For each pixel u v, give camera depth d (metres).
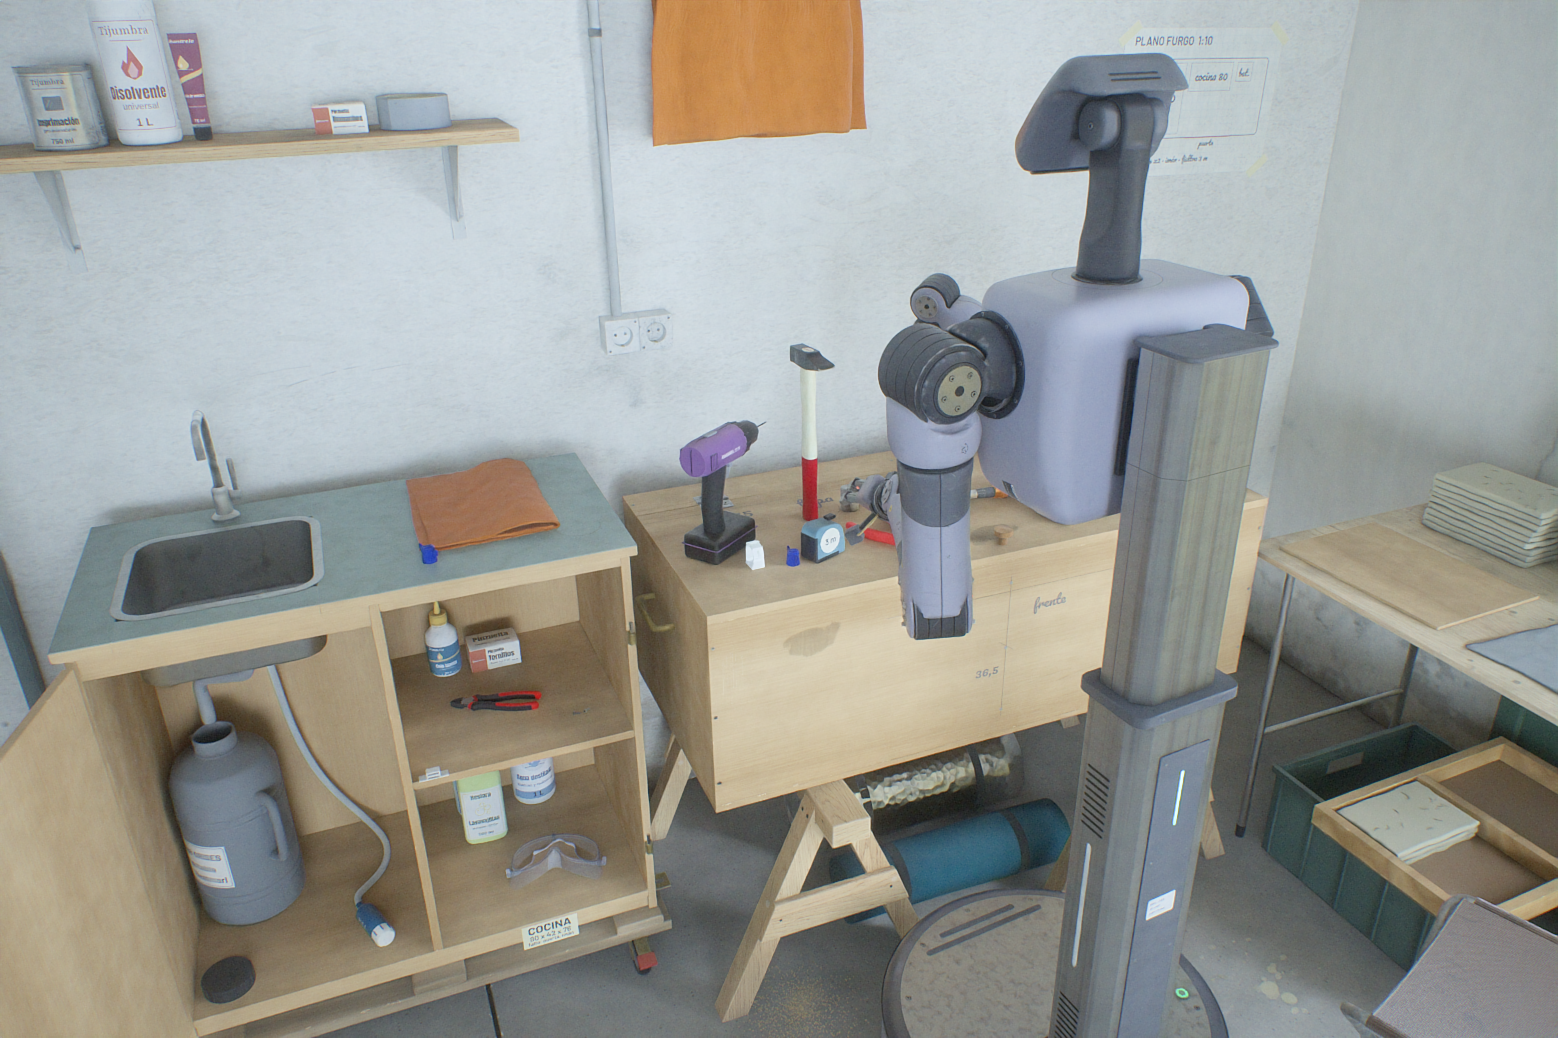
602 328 2.156
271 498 2.075
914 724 1.998
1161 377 1.193
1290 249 2.742
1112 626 1.346
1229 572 1.309
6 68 1.688
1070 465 1.277
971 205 2.375
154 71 1.646
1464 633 1.889
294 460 2.064
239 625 1.610
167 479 1.996
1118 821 1.398
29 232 1.778
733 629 1.776
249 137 1.752
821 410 2.433
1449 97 2.381
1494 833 2.104
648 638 2.170
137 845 1.709
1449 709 2.639
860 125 2.168
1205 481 1.230
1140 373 1.219
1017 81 2.304
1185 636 1.316
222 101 1.806
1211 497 1.245
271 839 2.002
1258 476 3.004
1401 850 2.051
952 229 2.380
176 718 2.071
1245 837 2.472
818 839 1.965
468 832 2.210
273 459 2.050
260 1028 1.913
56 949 1.445
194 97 1.695
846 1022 2.050
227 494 1.896
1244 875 2.368
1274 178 2.641
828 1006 2.083
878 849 2.030
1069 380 1.232
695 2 1.910
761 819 2.556
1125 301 1.242
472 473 2.045
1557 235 2.223
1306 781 2.397
